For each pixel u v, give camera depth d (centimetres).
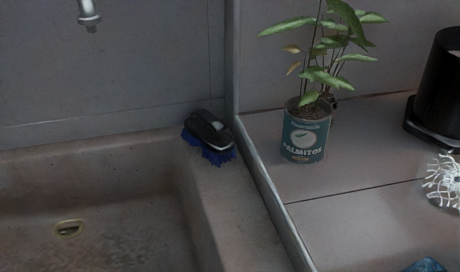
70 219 99.9
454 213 69.7
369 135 85.8
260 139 85.2
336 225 68.2
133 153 95.3
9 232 96.9
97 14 69.4
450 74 74.8
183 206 101.8
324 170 78.1
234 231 74.9
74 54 82.4
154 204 103.4
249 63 84.1
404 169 78.1
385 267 62.0
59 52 81.4
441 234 66.4
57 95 87.1
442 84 77.0
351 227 67.9
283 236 72.1
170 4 80.4
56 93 86.8
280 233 73.6
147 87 90.8
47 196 96.8
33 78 83.6
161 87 91.5
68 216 100.2
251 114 91.6
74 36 80.1
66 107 89.4
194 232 92.6
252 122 89.5
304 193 73.8
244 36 80.1
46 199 97.2
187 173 92.9
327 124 74.4
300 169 78.4
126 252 92.8
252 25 79.0
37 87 85.0
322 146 77.4
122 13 79.4
